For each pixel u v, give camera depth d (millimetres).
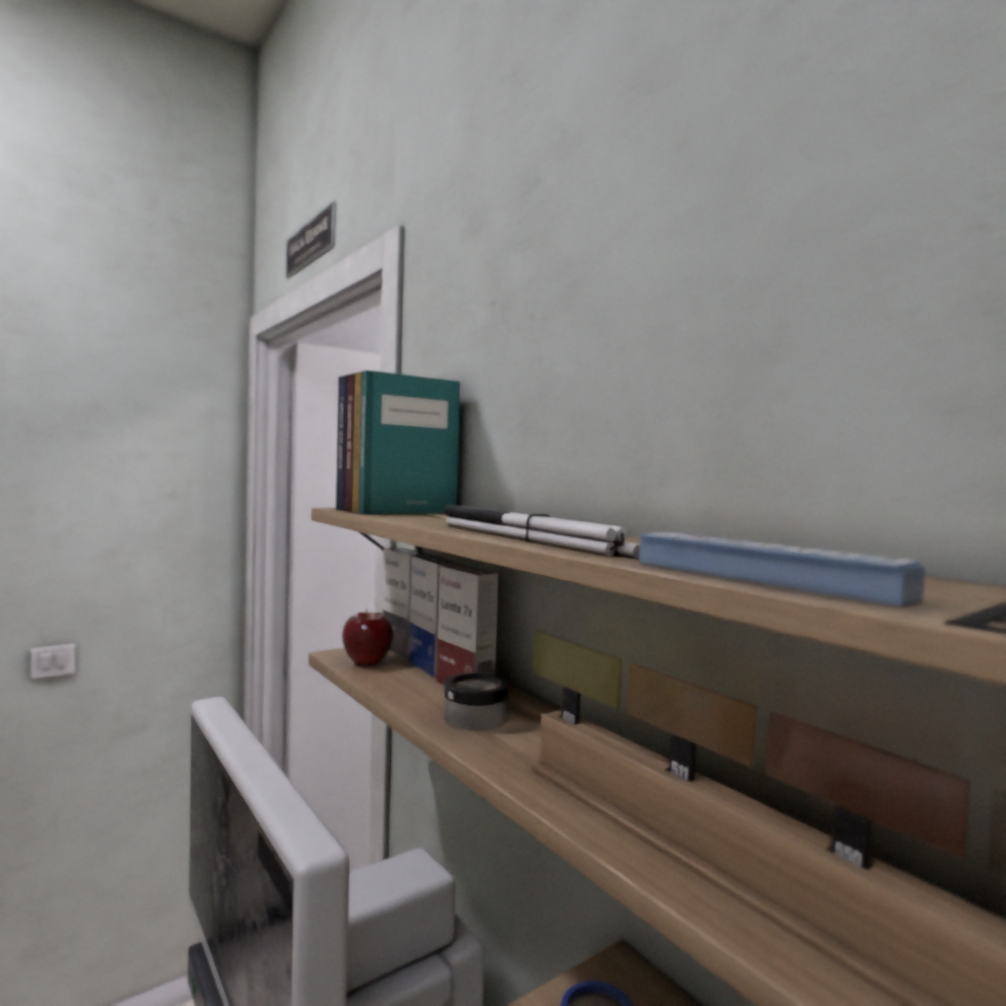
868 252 546
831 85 572
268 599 2053
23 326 1723
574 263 842
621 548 561
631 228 762
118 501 1873
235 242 2022
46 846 1814
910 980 396
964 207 490
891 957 405
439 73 1122
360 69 1391
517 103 941
